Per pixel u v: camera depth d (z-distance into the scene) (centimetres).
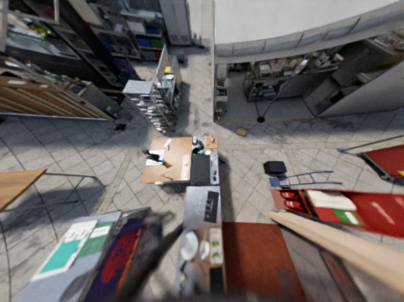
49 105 350.7
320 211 170.8
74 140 358.8
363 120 375.2
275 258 223.7
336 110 364.4
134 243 225.3
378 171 302.7
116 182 294.6
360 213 170.2
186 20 584.5
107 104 379.5
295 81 371.1
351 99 331.1
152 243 235.3
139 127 383.3
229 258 222.1
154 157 218.7
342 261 158.9
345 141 342.1
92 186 292.7
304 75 356.5
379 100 344.0
